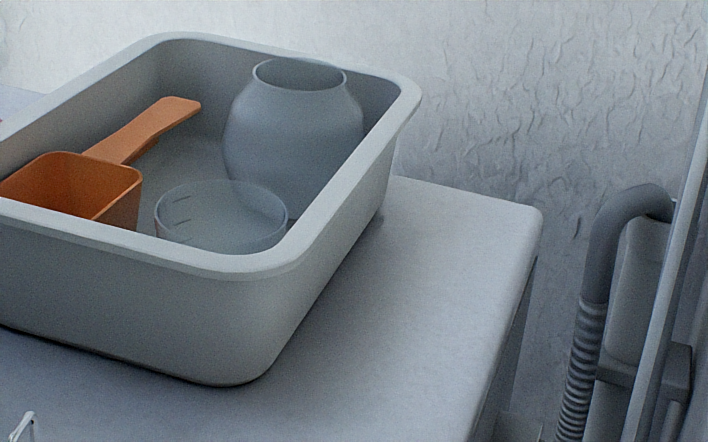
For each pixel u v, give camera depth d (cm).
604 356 82.7
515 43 89.0
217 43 53.8
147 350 38.5
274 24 95.6
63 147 46.1
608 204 73.9
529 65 89.4
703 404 72.4
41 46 104.9
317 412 38.2
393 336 42.8
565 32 87.2
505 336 45.7
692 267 92.0
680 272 68.4
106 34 101.9
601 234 73.8
